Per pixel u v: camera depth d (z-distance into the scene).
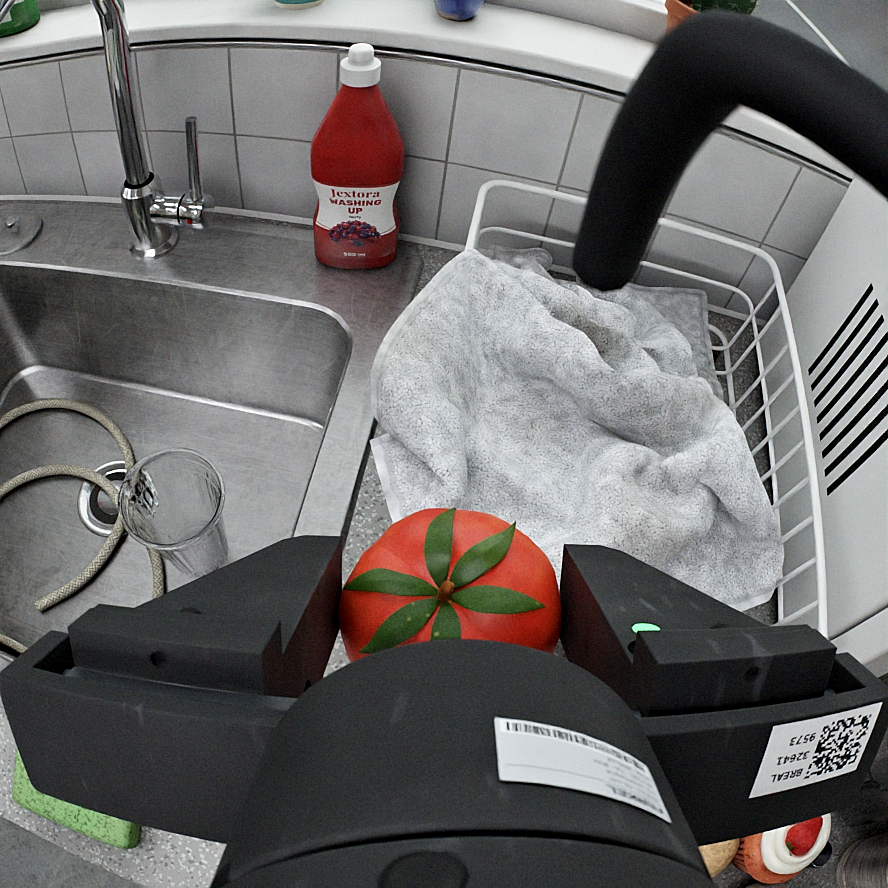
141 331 0.648
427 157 0.559
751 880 0.358
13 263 0.587
